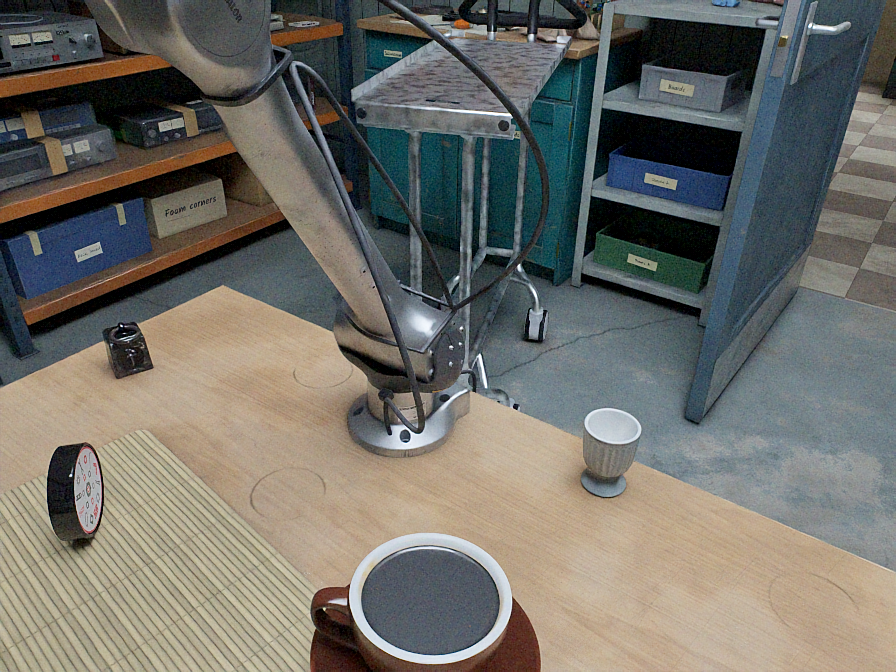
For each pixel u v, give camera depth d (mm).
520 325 2428
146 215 2634
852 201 3472
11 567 549
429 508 613
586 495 629
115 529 582
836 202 3458
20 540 571
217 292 935
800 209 2207
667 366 2229
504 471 653
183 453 668
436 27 2522
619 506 618
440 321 615
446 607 446
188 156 2472
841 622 523
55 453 548
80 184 2194
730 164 2507
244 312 892
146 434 684
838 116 2198
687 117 2176
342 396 747
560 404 2054
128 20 356
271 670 479
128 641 496
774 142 1599
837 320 2489
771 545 584
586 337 2368
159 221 2620
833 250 2986
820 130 2043
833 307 2568
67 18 2094
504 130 1298
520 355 2270
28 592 530
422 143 2734
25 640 496
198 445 678
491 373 2182
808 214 2356
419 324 612
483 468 656
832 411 2047
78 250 2329
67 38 2049
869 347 2342
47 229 2221
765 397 2099
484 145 2137
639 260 2528
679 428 1970
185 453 668
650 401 2073
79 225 2303
